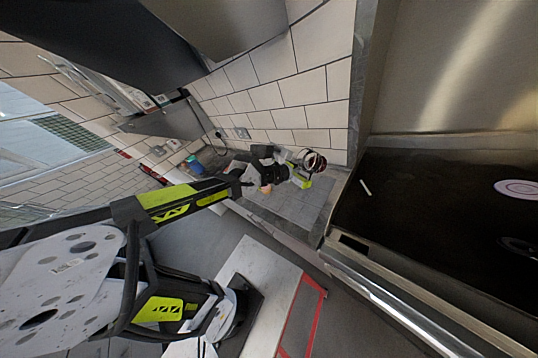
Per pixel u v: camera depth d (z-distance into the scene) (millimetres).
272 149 339
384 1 329
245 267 501
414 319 320
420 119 575
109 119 1087
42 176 2033
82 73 737
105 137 1093
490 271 310
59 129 2043
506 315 288
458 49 438
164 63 604
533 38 398
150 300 211
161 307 227
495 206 376
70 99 986
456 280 313
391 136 587
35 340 156
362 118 480
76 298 162
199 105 1021
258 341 369
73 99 992
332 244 440
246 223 1748
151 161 1289
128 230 158
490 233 345
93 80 755
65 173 2121
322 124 552
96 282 168
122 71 536
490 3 389
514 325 281
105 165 2312
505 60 425
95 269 164
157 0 214
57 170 2080
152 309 216
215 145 1474
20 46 891
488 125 512
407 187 467
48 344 165
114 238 166
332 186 608
